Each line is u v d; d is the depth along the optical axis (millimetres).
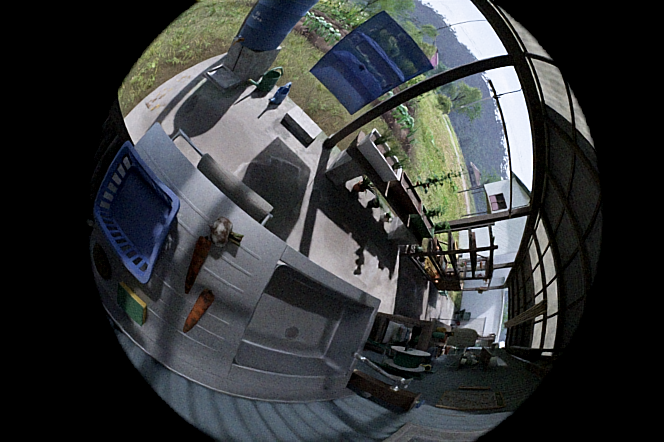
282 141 1332
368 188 1810
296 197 1368
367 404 342
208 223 297
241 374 233
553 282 545
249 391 197
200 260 252
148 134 149
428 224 1995
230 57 743
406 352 819
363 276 1790
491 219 1517
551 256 699
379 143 1299
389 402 329
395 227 2264
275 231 1190
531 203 1008
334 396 345
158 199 197
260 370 279
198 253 249
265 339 451
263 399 192
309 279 491
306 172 1478
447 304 4806
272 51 888
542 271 844
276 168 1266
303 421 164
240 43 598
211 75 738
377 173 1528
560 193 442
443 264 2644
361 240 1859
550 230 709
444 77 722
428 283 3285
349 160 1376
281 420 138
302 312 589
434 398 347
